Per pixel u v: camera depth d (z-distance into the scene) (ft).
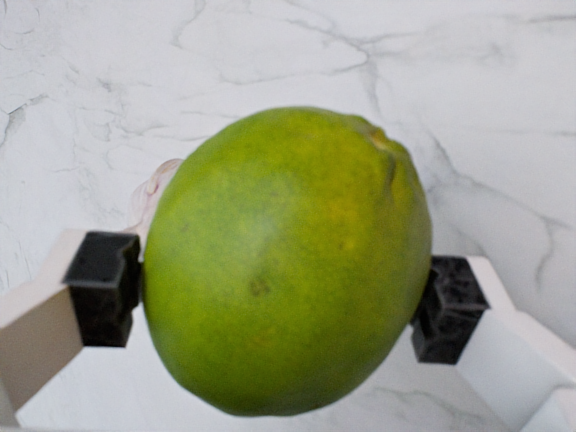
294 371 0.241
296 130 0.249
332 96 0.579
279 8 0.639
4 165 1.303
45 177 1.122
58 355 0.275
